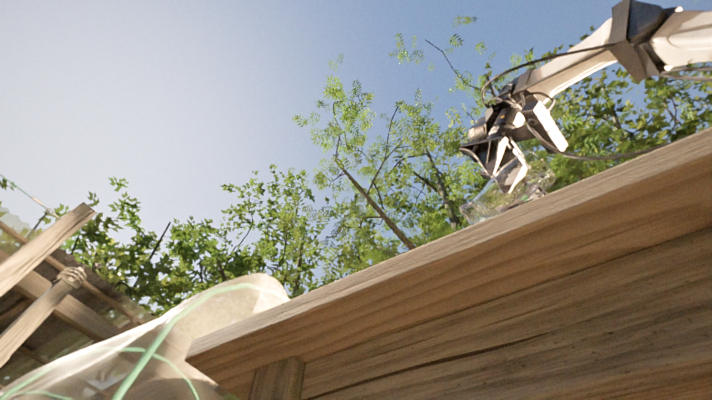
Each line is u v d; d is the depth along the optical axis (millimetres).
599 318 188
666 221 194
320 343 266
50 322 2869
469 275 222
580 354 180
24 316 1194
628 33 522
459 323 232
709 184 180
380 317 247
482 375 198
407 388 216
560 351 186
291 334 261
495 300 230
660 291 183
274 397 251
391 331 256
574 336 188
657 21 491
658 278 188
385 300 237
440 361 218
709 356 154
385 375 231
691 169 176
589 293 201
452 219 5507
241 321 282
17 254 945
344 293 240
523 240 204
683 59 482
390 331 256
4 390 3147
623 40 516
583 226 197
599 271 208
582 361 177
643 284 190
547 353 189
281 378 262
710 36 430
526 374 186
